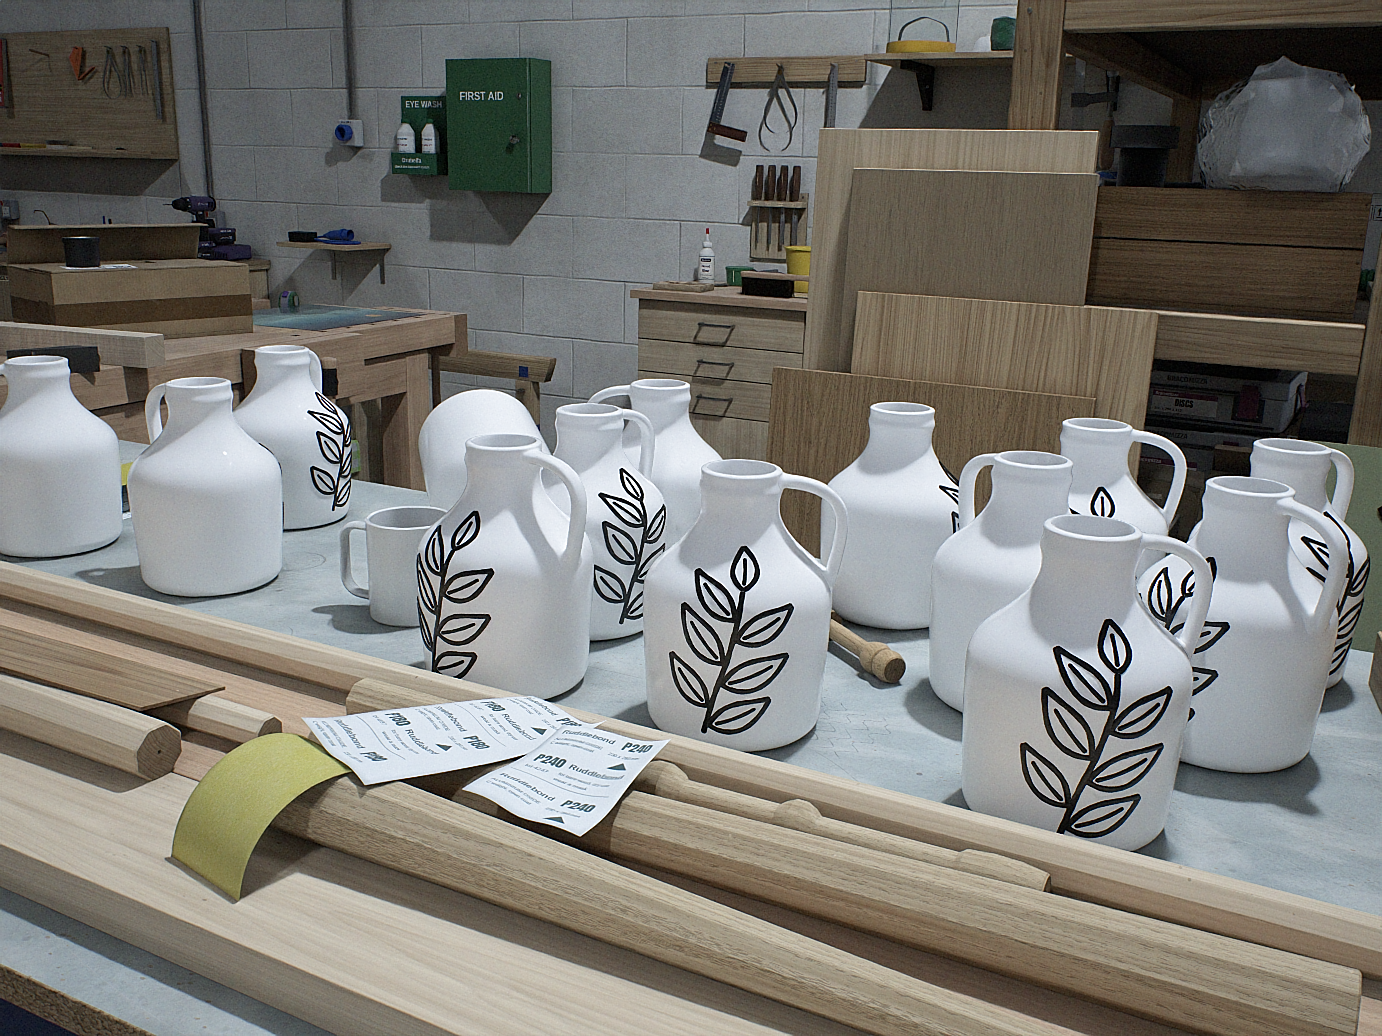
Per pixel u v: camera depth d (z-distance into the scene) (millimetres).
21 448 1311
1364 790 911
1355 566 1046
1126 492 1131
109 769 829
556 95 4548
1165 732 787
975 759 836
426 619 1014
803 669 933
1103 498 1122
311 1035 628
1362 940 635
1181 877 678
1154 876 682
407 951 646
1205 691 913
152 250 3179
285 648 970
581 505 982
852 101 4058
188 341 2955
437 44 4732
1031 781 798
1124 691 770
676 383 1324
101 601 1064
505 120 4496
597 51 4434
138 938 691
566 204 4631
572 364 4776
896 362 2010
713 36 4225
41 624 1079
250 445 1260
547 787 739
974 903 632
